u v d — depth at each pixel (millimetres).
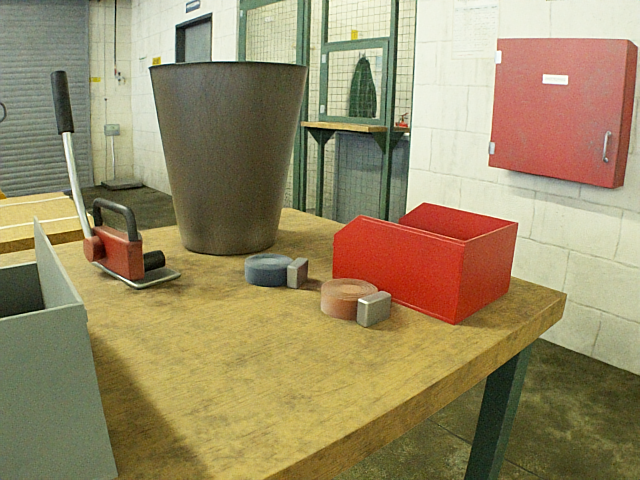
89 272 646
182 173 713
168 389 387
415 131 2717
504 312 561
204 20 4516
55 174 5772
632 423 1566
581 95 1765
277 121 702
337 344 479
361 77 5000
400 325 524
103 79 5950
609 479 1296
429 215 698
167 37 5118
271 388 398
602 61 1665
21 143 5382
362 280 589
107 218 4449
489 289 574
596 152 1762
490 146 2148
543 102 1904
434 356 458
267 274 619
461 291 517
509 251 595
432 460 1453
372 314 518
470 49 2331
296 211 1063
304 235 873
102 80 5944
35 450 240
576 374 1941
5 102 5128
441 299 532
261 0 3679
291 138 745
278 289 617
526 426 1606
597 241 1996
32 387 233
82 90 5757
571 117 1819
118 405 358
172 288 605
